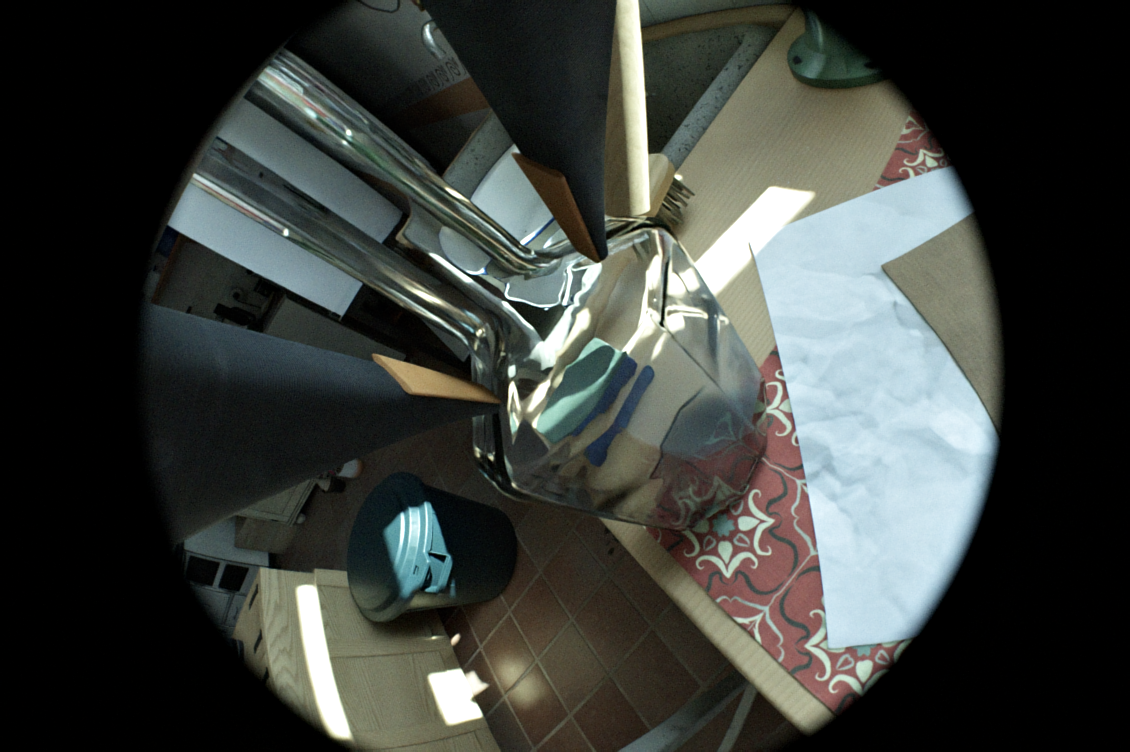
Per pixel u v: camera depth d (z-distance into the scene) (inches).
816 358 8.68
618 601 42.57
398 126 83.02
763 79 13.41
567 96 2.11
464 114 54.04
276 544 106.31
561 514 52.32
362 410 2.35
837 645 6.24
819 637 6.55
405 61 47.36
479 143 32.39
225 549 96.71
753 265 10.78
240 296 89.21
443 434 77.68
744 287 10.70
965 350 6.63
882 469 7.01
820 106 11.28
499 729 44.22
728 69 14.70
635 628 40.11
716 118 14.19
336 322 86.40
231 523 106.01
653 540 9.52
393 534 42.30
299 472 2.15
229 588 96.58
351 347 90.77
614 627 41.56
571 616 45.33
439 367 89.63
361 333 91.16
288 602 40.74
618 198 8.44
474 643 52.39
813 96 11.60
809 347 8.88
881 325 7.99
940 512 6.04
